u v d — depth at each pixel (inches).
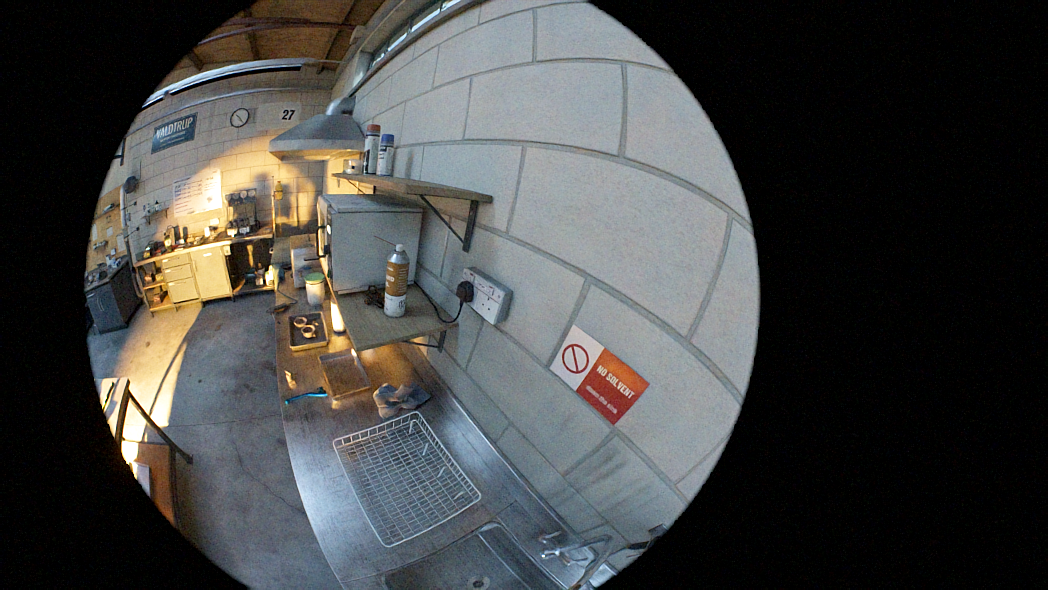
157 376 49.37
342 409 31.20
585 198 13.28
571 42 7.94
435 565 17.03
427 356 37.79
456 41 18.01
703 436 4.88
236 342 80.93
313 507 17.71
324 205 29.92
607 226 12.31
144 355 52.78
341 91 72.44
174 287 79.13
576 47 7.94
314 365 37.59
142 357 51.25
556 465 17.26
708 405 5.31
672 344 8.79
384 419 30.98
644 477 8.63
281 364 36.06
